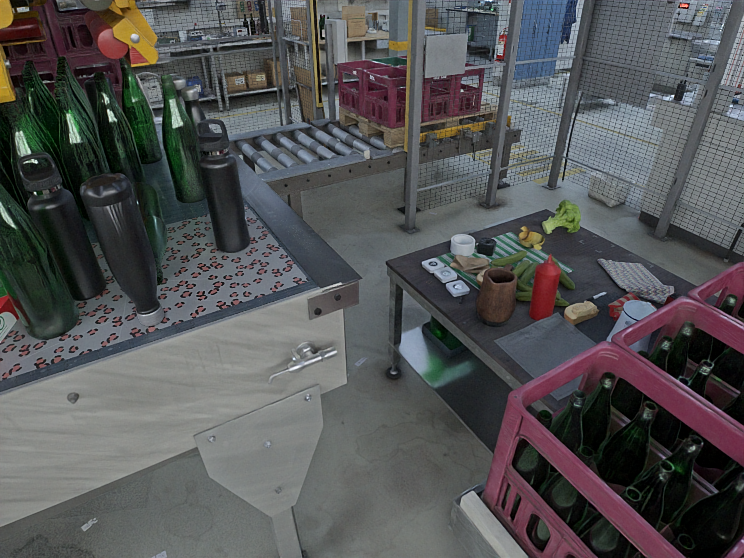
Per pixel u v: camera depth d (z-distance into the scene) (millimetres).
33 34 1416
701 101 2799
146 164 1443
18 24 1379
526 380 1347
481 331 1530
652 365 896
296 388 968
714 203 3021
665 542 611
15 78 2423
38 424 704
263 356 877
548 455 792
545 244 1996
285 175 3001
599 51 3362
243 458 983
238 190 923
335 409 2072
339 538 1593
